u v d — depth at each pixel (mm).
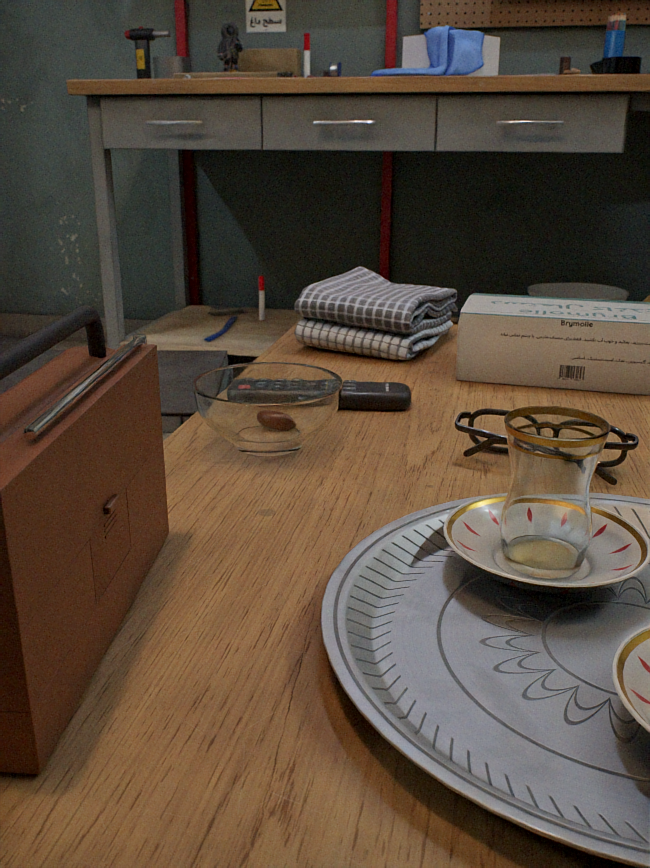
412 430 712
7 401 377
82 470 362
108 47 2685
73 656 357
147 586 465
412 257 2705
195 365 1138
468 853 293
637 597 450
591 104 1886
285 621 432
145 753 340
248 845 296
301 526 537
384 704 344
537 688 376
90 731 352
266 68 2494
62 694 345
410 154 2601
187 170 2742
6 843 296
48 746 332
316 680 386
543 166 2532
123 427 420
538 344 820
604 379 814
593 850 271
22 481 301
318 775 328
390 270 2734
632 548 467
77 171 2845
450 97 1943
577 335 807
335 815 309
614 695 371
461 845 296
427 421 735
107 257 2275
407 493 587
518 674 386
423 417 745
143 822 306
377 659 396
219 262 2847
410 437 696
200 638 418
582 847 272
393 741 319
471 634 416
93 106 2145
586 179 2519
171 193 2720
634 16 2332
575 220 2564
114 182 2831
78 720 359
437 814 310
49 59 2737
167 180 2790
